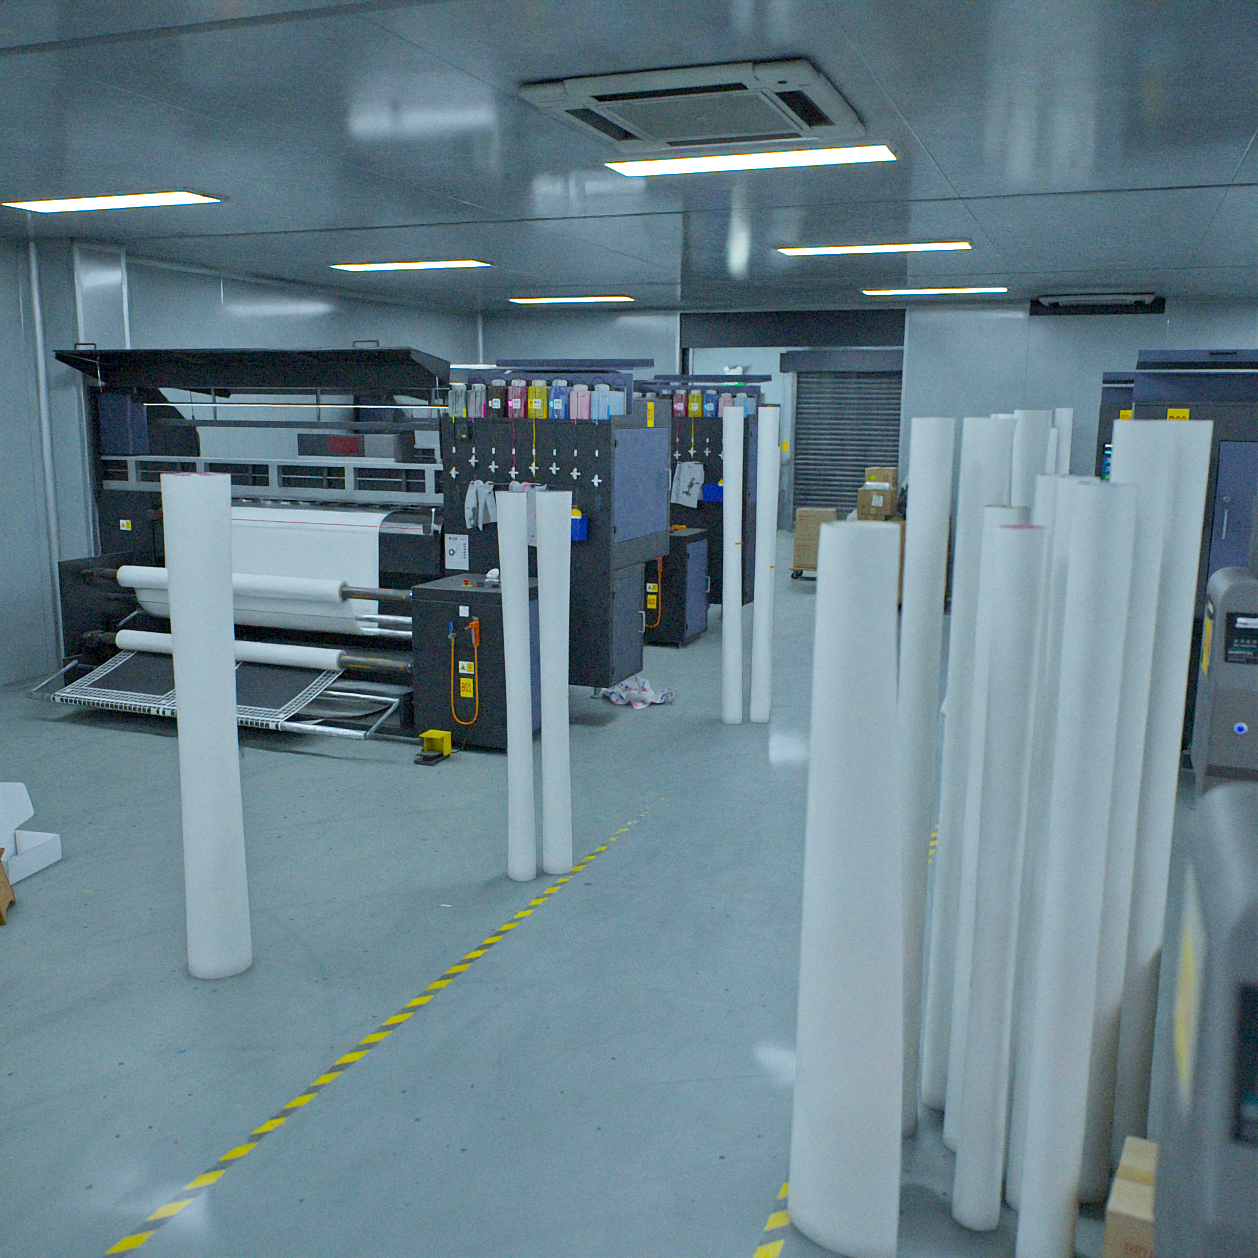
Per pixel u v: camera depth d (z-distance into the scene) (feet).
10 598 25.899
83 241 25.576
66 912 14.676
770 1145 10.174
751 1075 11.241
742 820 18.220
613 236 24.351
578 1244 8.945
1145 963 9.539
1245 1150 3.604
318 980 13.009
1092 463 37.370
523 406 22.544
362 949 13.762
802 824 18.071
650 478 23.997
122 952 13.623
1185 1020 4.463
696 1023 12.182
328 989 12.811
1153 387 19.716
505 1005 12.508
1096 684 7.837
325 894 15.299
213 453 31.451
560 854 15.999
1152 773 9.297
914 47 11.503
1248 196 19.153
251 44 11.630
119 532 26.378
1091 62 11.933
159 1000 12.536
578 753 21.663
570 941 14.025
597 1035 11.929
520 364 24.750
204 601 12.340
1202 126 14.534
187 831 12.806
